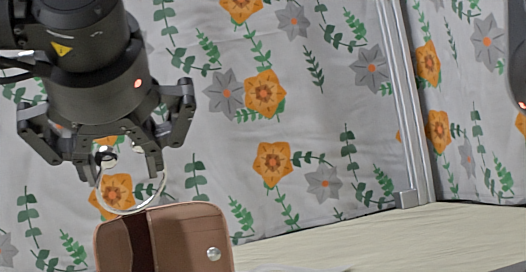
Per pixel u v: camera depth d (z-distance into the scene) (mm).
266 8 1315
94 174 716
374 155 1357
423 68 1312
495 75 1103
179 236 878
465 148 1237
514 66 520
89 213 1279
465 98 1195
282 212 1325
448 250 907
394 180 1364
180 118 653
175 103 649
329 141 1325
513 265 561
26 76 573
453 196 1298
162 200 1290
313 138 1321
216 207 874
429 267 844
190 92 642
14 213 1273
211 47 1300
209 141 1295
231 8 1316
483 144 1164
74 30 535
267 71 1320
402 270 860
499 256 814
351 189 1338
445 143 1295
